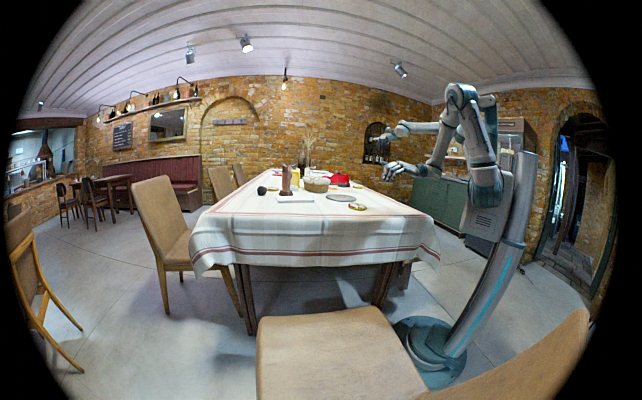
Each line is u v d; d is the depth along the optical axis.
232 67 2.526
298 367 0.354
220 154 3.183
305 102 3.025
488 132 0.432
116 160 2.652
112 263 1.060
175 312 0.863
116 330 0.513
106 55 0.779
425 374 0.536
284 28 1.570
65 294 0.397
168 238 0.822
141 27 0.755
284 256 0.627
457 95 0.345
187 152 2.963
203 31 1.344
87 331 0.342
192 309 0.934
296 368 0.351
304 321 0.510
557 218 1.779
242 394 0.494
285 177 0.890
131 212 2.325
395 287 1.327
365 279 1.448
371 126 3.529
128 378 0.299
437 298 1.137
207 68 2.398
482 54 1.070
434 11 0.804
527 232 1.315
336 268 1.606
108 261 1.059
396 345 0.407
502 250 0.402
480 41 0.863
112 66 1.095
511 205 0.390
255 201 0.769
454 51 1.326
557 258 1.109
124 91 2.080
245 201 0.759
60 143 1.750
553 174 0.987
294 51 2.169
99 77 1.102
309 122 3.140
